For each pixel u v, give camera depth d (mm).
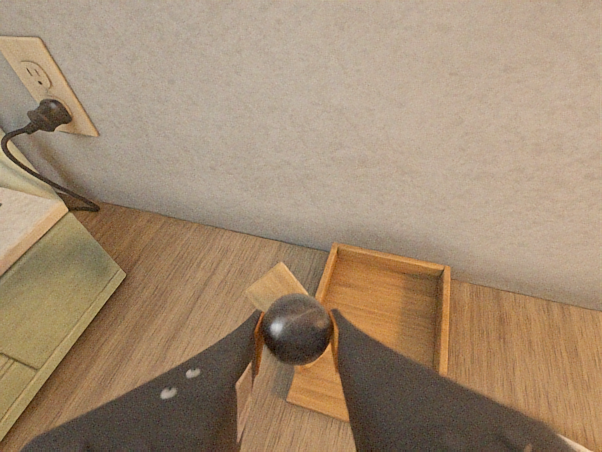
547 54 196
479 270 368
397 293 341
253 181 372
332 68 245
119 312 356
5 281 251
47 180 370
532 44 195
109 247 419
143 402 70
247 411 97
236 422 81
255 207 408
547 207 279
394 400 70
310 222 397
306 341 118
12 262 253
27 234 261
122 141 389
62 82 337
